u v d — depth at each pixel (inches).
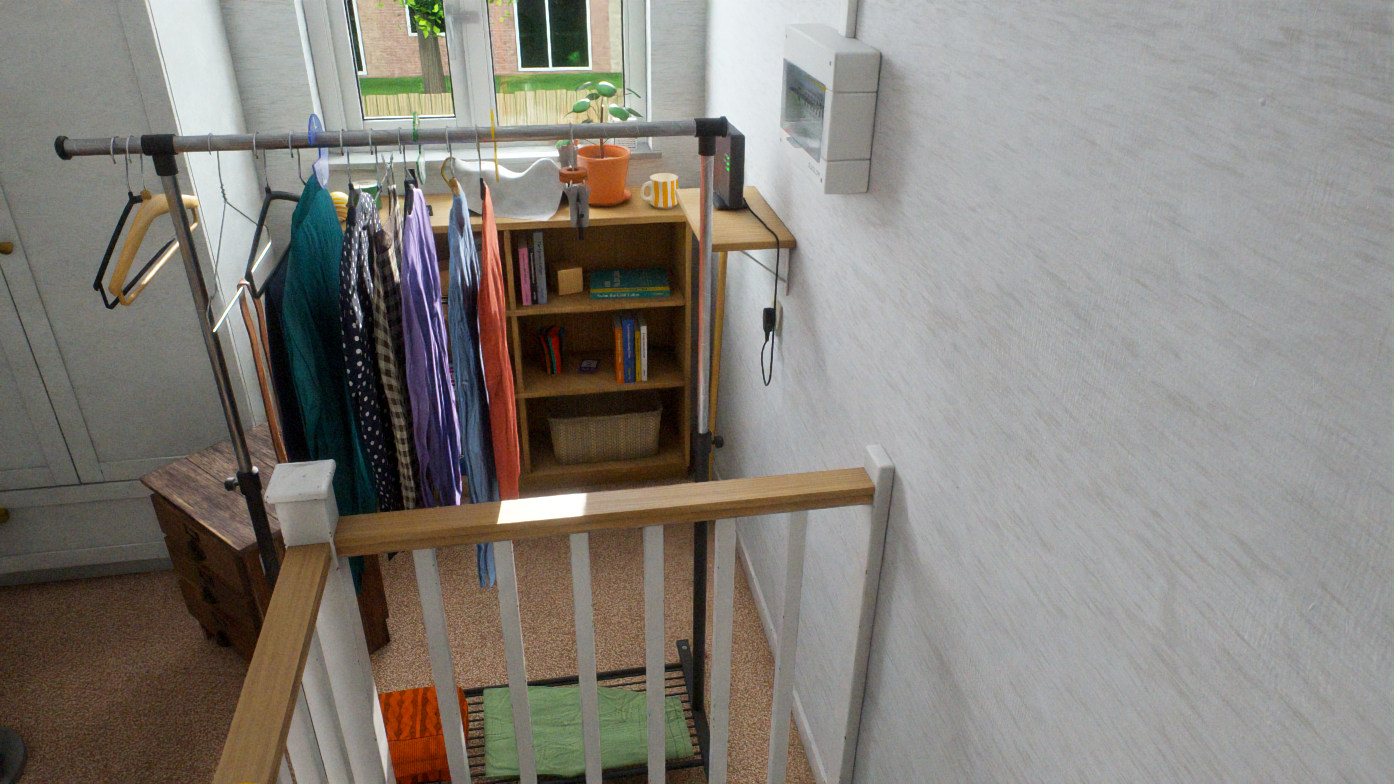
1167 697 35.45
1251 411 30.12
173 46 86.91
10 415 97.02
